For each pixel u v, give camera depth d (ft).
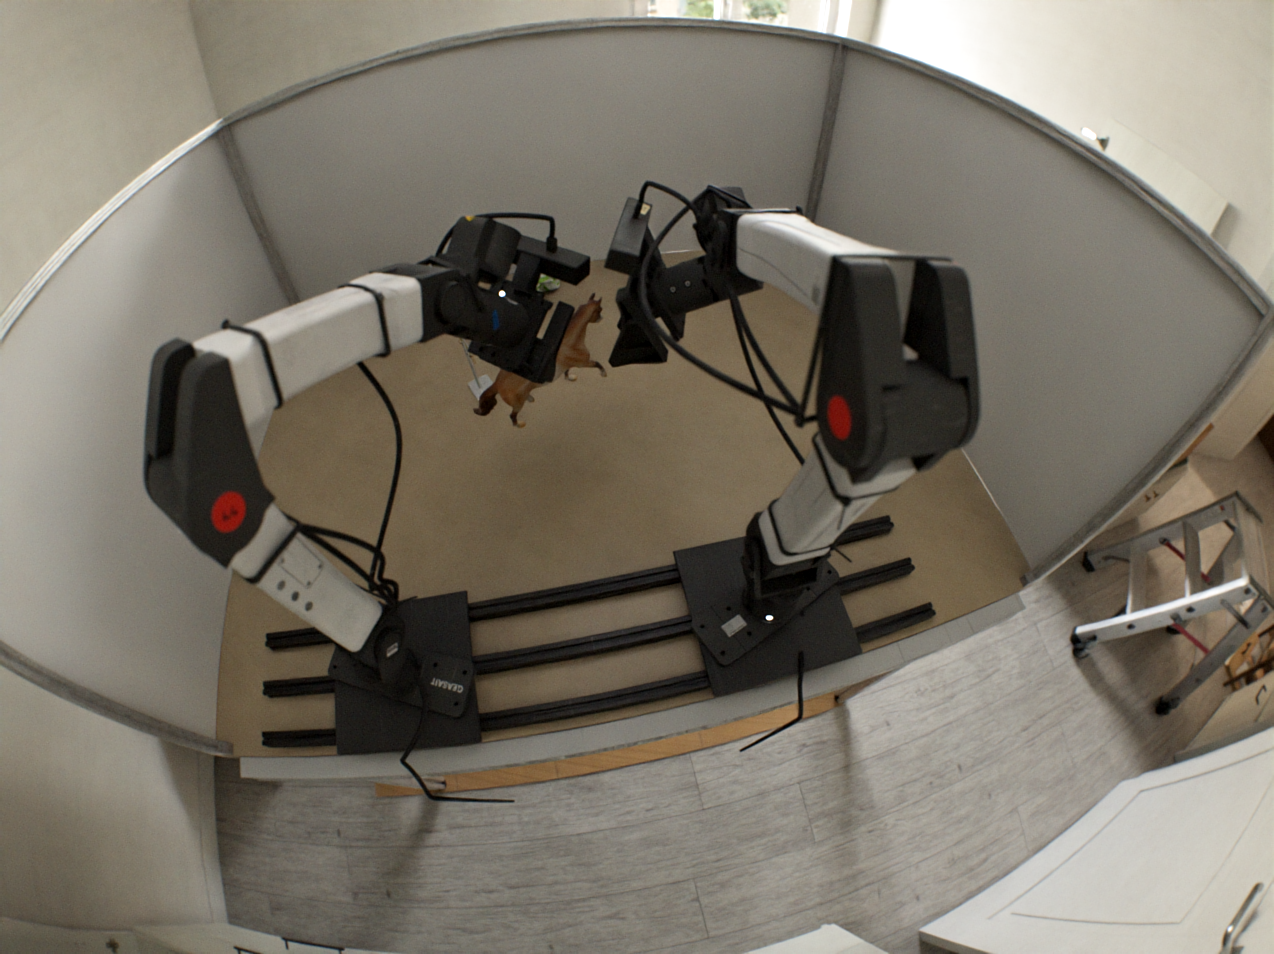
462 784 4.080
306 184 2.414
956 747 4.242
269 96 1.771
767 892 3.572
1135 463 1.456
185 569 1.716
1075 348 1.667
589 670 1.943
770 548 1.582
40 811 1.167
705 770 4.256
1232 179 1.556
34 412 0.813
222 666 1.813
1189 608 3.245
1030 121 1.373
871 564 2.214
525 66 2.265
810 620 1.977
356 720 1.685
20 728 1.320
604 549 2.250
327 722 1.740
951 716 4.436
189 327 1.849
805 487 1.316
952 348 0.839
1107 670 4.521
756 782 4.182
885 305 0.798
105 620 1.119
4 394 0.643
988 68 3.810
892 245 2.777
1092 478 1.714
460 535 2.275
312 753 1.655
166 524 1.623
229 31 3.146
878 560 2.225
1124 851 2.249
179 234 1.651
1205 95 1.340
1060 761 3.984
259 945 2.270
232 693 1.747
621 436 2.616
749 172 3.219
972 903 3.152
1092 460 1.699
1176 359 1.150
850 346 0.842
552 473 2.479
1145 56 1.725
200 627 1.741
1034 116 1.338
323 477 2.455
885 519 2.273
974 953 2.306
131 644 1.241
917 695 4.594
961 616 2.082
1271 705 2.337
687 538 2.286
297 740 1.620
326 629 1.252
